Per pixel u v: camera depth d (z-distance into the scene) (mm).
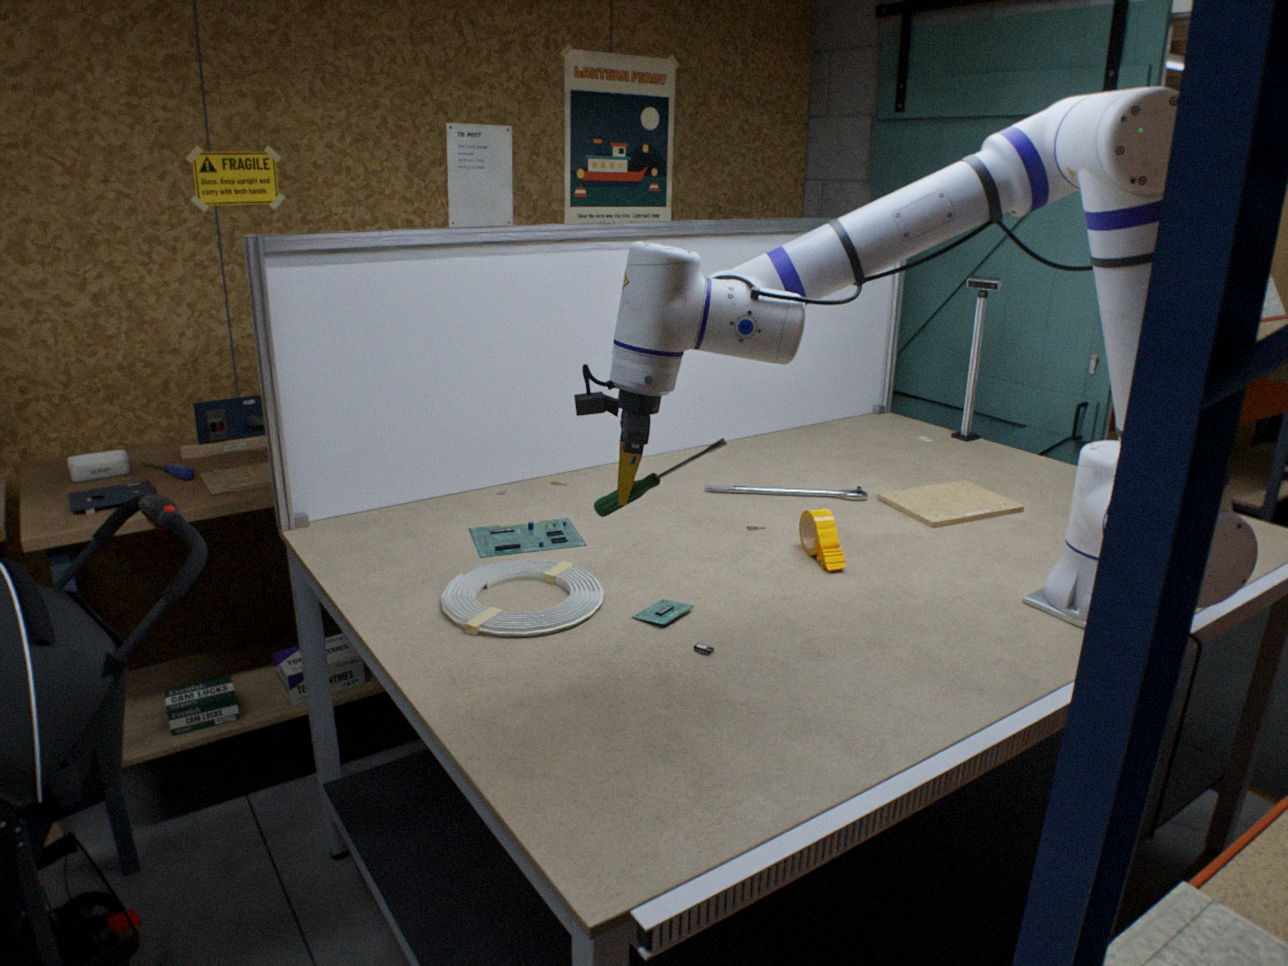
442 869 1852
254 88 2310
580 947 978
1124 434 463
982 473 2349
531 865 1029
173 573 2535
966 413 2632
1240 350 450
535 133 2776
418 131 2577
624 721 1279
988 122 2692
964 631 1538
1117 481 470
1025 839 1947
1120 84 2326
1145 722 527
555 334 2192
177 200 2284
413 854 1892
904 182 2994
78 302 2221
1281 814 852
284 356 1849
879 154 3057
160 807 2351
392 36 2463
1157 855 2218
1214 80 396
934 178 1325
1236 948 687
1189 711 2832
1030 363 2722
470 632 1510
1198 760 2209
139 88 2165
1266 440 4870
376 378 1972
